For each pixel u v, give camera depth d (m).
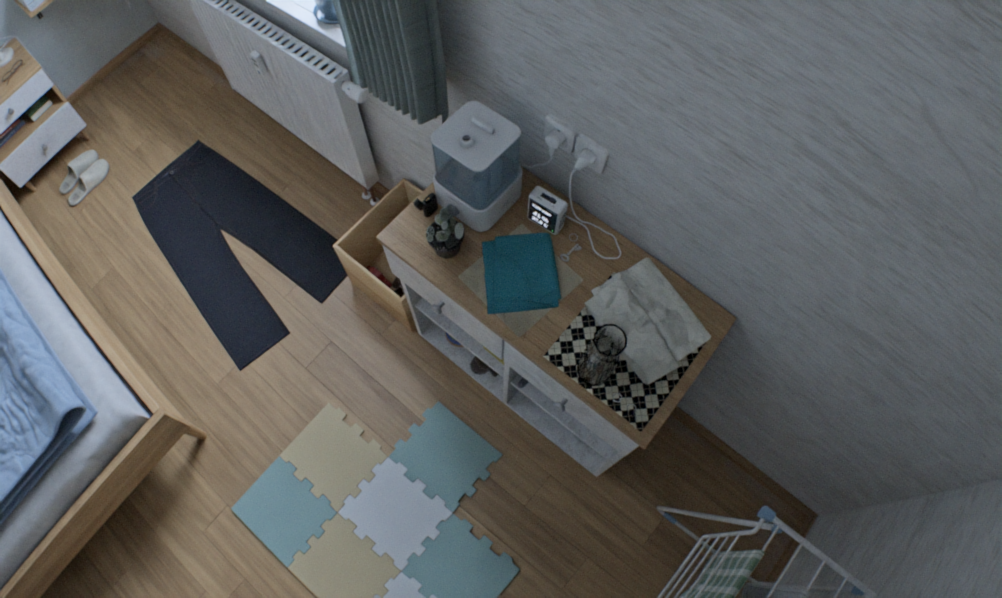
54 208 2.532
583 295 1.444
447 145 1.305
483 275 1.467
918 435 1.208
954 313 0.901
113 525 1.978
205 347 2.252
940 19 0.591
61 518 1.609
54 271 1.961
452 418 2.129
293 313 2.302
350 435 2.108
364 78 1.509
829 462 1.602
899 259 0.921
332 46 1.798
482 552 1.948
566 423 1.786
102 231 2.472
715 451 2.072
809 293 1.163
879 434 1.323
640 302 1.413
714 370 1.701
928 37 0.621
